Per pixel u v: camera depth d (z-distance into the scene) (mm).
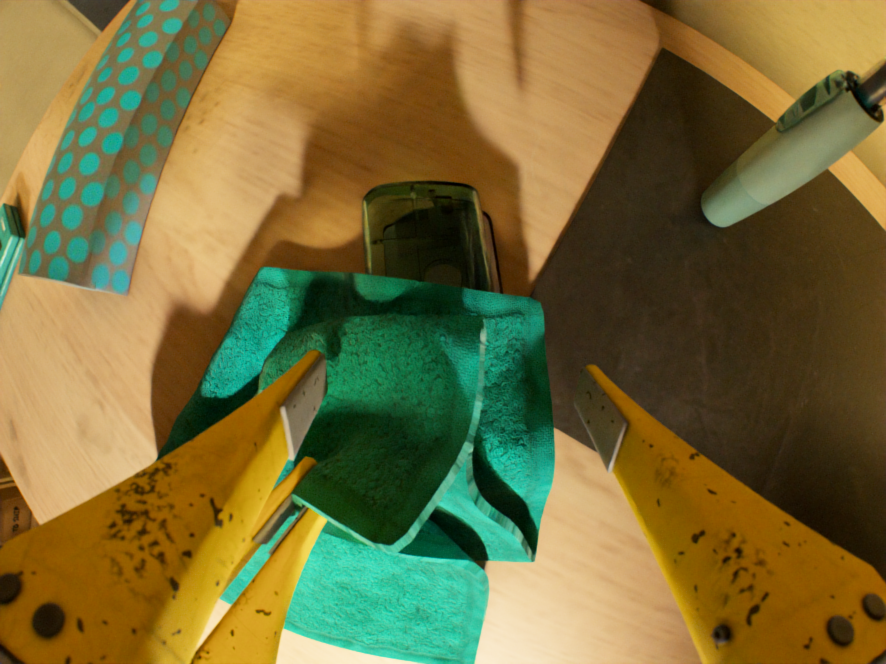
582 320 157
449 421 93
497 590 149
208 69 199
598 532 148
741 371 148
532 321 130
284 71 190
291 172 180
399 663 148
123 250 173
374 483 86
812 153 80
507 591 149
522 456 112
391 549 72
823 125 70
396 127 177
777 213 153
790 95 172
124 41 142
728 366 149
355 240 172
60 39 635
